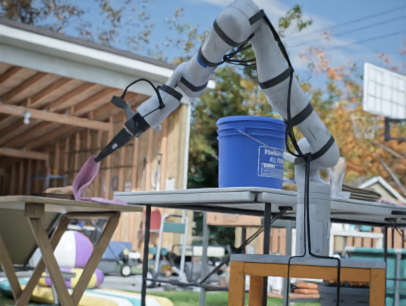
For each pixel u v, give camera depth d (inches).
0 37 328.63
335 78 1531.48
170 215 312.48
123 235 455.77
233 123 82.52
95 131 494.91
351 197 115.49
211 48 66.58
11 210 174.79
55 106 438.36
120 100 73.83
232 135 82.49
